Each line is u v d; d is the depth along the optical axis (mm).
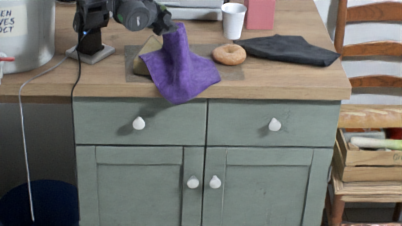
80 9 1756
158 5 1665
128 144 1850
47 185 2446
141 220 1994
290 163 1901
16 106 2468
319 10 2320
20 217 2438
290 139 1860
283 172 1925
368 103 2515
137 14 1517
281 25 2051
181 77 1697
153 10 1617
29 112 2482
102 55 1827
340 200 2136
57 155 2582
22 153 2572
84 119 1804
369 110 2210
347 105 2323
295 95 1765
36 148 2563
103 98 1774
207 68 1799
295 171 1924
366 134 2249
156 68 1738
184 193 1940
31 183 2429
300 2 2200
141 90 1741
